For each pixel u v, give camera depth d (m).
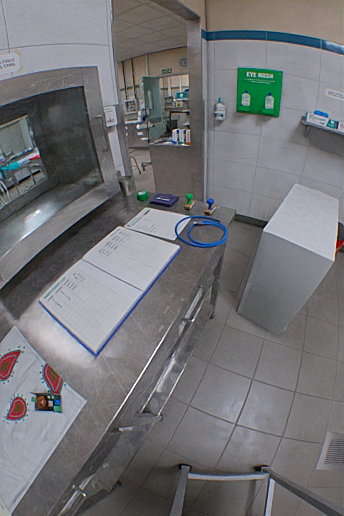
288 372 1.004
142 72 3.809
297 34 0.689
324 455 0.549
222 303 1.424
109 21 0.379
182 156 1.856
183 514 0.401
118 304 0.424
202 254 0.555
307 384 0.923
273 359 1.081
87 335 0.365
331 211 0.960
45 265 0.541
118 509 0.392
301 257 0.769
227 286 1.538
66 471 0.158
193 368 1.081
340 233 1.366
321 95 0.978
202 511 0.414
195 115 1.460
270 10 0.606
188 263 0.531
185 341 1.025
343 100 0.903
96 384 0.301
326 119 0.978
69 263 0.545
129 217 0.717
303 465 0.543
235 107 1.386
